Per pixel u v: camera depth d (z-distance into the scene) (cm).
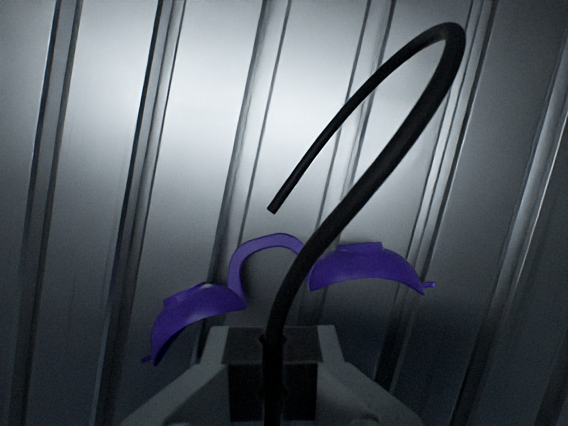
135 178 14.7
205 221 14.5
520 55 13.8
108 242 14.6
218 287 13.3
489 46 13.7
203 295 12.9
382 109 14.0
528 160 14.4
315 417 8.6
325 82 13.9
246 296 14.9
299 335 9.1
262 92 15.0
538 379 15.5
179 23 14.7
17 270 14.7
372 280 14.9
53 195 14.3
